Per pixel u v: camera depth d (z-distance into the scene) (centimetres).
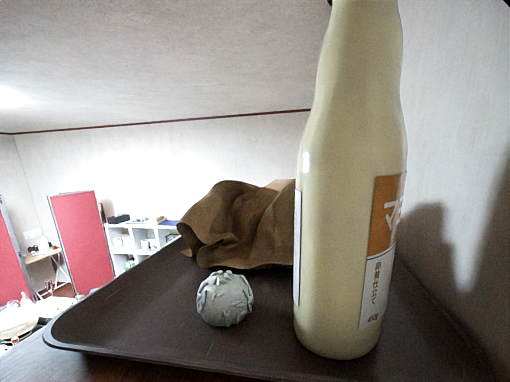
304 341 15.1
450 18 20.2
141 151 339.1
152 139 330.4
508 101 13.8
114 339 17.3
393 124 11.1
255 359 15.1
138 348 16.3
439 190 21.0
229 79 162.5
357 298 12.9
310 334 14.5
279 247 27.4
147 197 359.0
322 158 11.4
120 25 93.0
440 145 21.2
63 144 362.7
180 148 325.7
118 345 16.7
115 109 239.6
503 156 14.0
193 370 15.0
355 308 13.0
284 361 14.8
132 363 15.7
